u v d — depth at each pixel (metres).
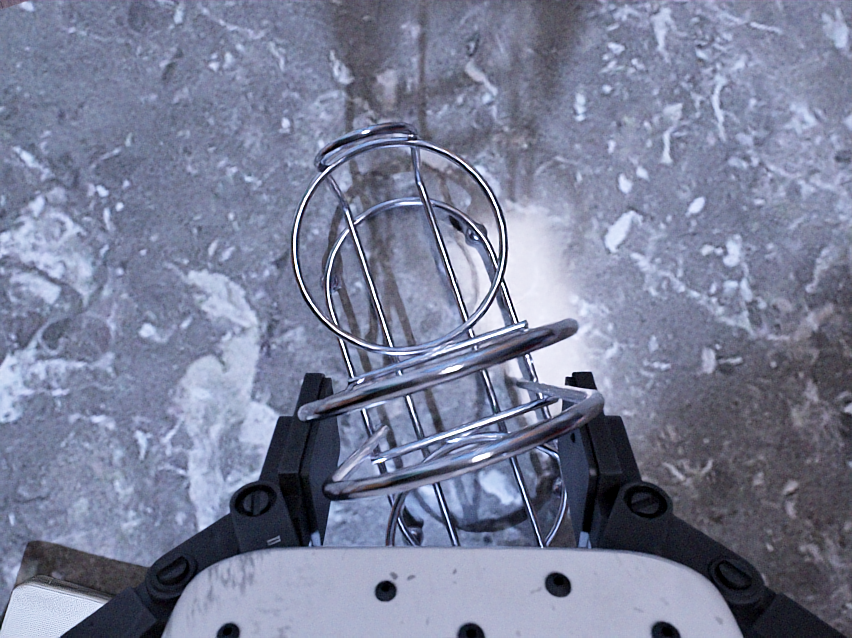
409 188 0.290
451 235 0.288
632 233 0.287
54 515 0.285
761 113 0.288
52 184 0.293
